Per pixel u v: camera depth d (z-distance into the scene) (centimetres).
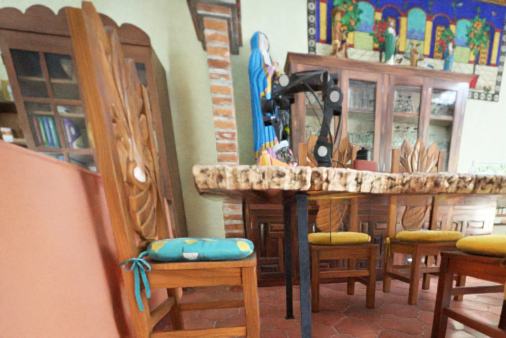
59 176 77.6
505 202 155.2
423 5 258.5
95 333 88.6
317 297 180.6
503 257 101.1
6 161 60.9
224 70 197.5
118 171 85.5
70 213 81.3
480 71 287.0
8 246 60.2
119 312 105.3
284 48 244.5
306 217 107.1
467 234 293.5
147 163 112.0
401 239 208.8
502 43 283.8
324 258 175.0
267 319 171.2
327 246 171.6
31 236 66.4
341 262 266.3
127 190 121.1
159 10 219.3
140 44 193.6
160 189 123.1
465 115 297.2
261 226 244.0
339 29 238.7
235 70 241.0
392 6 253.2
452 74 255.4
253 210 239.2
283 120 120.4
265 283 262.4
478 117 301.0
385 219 265.7
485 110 300.5
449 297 128.6
